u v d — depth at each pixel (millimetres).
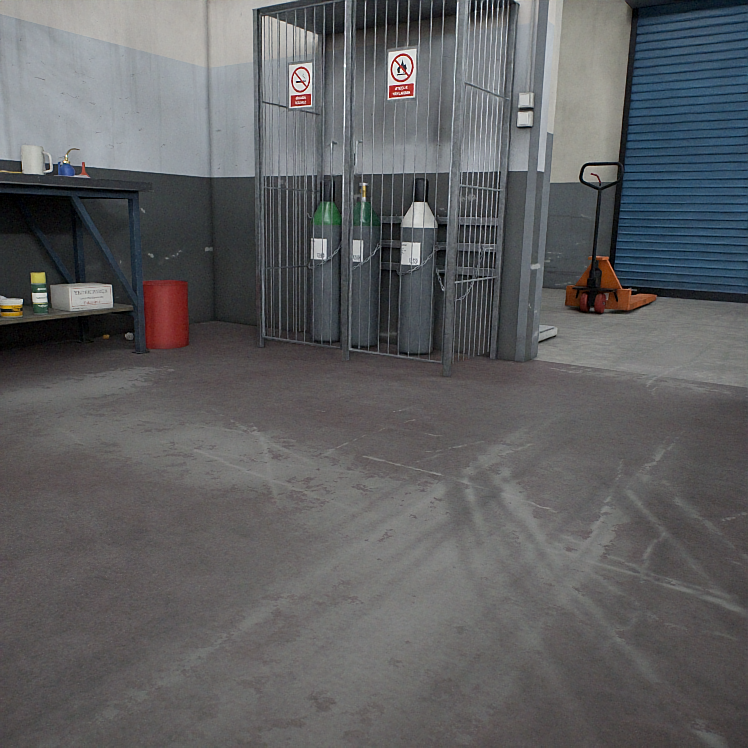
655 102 7105
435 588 1410
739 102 6696
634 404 2903
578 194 7739
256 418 2578
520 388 3141
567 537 1653
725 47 6689
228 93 4587
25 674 1119
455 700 1080
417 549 1576
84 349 3821
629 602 1373
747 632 1280
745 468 2157
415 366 3567
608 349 4183
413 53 3179
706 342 4520
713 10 6694
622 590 1418
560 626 1286
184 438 2327
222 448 2235
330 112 4171
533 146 3527
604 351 4114
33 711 1036
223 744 980
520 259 3666
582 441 2390
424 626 1276
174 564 1483
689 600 1386
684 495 1929
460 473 2059
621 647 1226
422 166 3893
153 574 1440
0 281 3672
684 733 1021
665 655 1206
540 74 3449
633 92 7194
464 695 1092
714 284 7073
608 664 1178
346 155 3458
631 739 1007
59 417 2535
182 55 4459
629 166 7341
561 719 1044
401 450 2254
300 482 1961
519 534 1663
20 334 3803
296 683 1112
